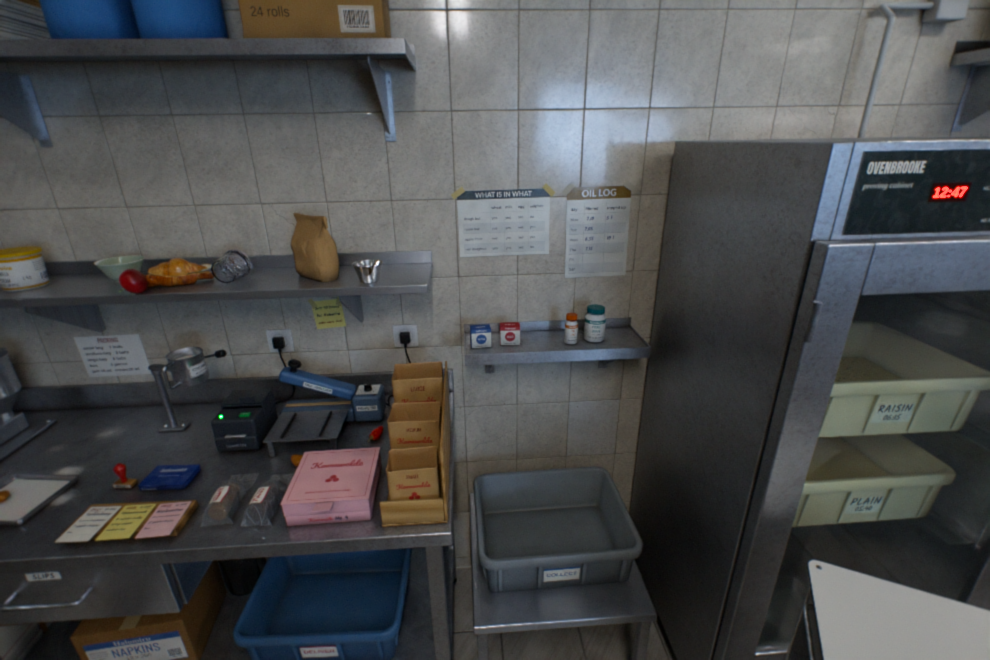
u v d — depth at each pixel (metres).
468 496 1.955
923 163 0.852
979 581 1.232
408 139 1.426
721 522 1.257
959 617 0.924
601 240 1.579
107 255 1.495
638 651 1.456
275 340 1.604
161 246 1.496
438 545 1.122
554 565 1.390
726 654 1.277
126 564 1.081
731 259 1.161
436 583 1.223
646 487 1.788
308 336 1.642
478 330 1.527
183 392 1.664
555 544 1.621
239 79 1.338
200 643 1.506
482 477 1.718
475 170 1.472
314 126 1.396
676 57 1.390
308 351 1.664
